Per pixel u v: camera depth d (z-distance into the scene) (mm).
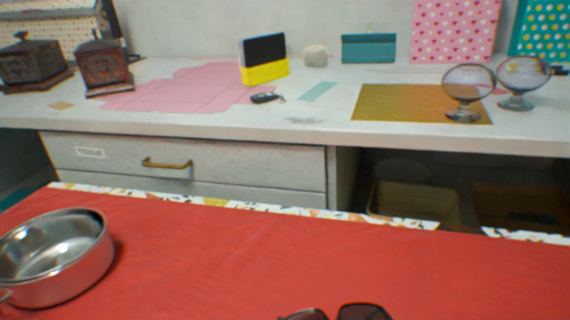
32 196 765
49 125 847
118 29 1232
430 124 647
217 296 494
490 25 916
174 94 916
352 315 428
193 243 594
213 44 1301
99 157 874
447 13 927
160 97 902
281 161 738
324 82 917
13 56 994
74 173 928
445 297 466
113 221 665
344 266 525
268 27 1218
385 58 1028
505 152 594
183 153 797
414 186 1008
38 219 575
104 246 535
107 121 793
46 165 1587
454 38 952
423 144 625
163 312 477
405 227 591
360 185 1179
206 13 1252
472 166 1232
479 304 453
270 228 614
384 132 636
